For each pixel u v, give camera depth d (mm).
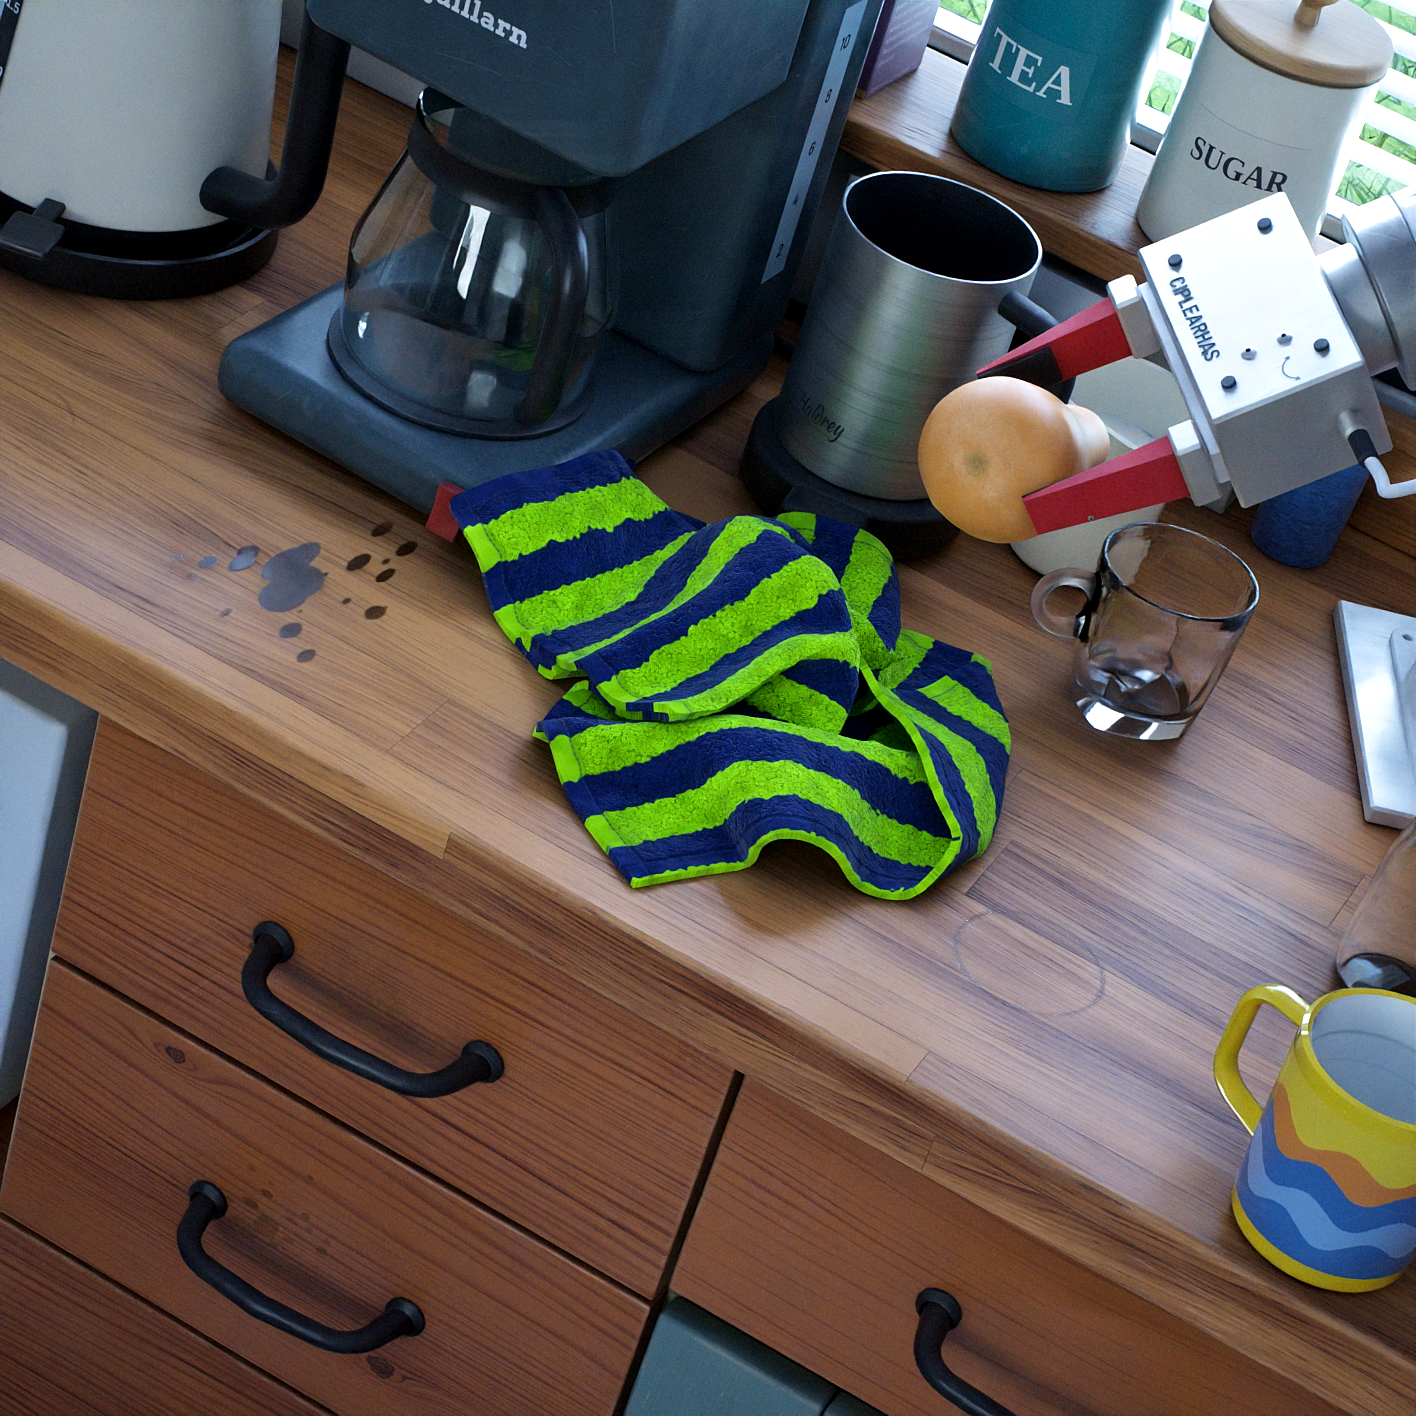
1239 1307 1512
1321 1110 1461
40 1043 1799
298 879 1675
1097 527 1833
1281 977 1658
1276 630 1879
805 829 1598
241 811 1672
